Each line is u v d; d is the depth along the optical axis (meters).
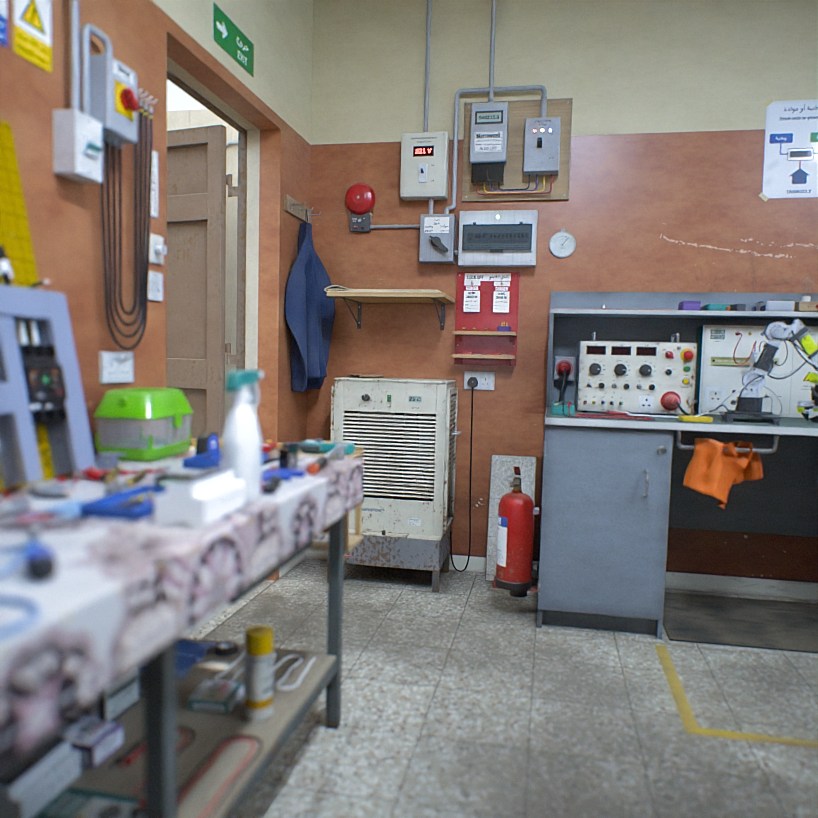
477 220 3.262
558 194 3.246
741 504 3.156
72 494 1.376
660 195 3.178
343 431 3.245
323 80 3.442
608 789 1.713
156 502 1.143
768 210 3.095
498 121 3.200
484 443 3.407
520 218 3.224
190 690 1.716
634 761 1.837
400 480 3.199
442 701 2.136
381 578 3.320
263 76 2.894
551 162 3.164
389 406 3.188
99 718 1.537
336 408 3.237
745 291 3.135
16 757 0.757
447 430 3.149
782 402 2.975
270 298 3.158
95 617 0.809
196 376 3.266
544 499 2.695
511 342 3.338
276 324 3.161
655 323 3.197
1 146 1.517
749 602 3.096
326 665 1.876
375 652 2.481
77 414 1.535
